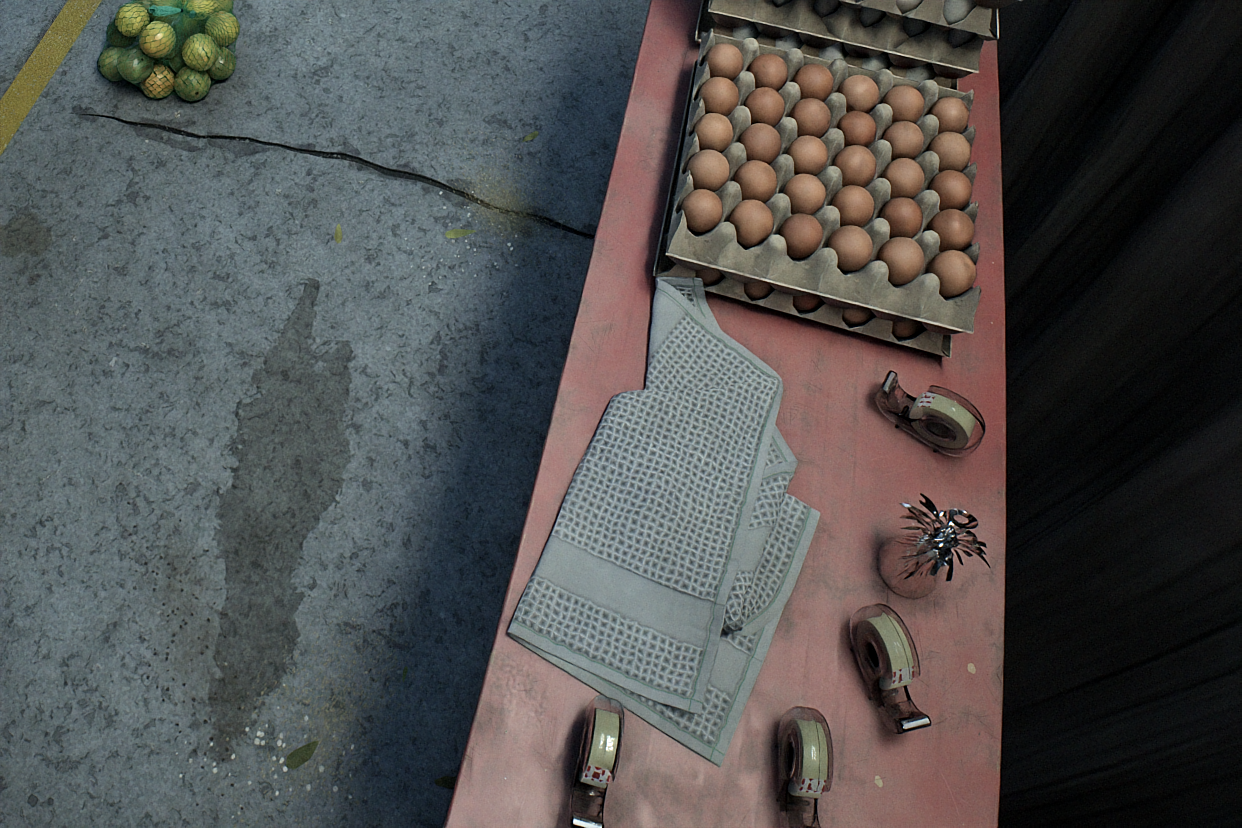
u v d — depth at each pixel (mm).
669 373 1088
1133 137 1301
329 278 1987
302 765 1485
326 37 2357
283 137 2190
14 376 1868
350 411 1825
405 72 2293
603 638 933
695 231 1122
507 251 2019
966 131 1165
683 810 849
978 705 890
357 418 1817
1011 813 1129
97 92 2267
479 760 878
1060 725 1157
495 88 2263
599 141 2175
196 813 1445
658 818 846
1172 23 1378
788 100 1200
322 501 1728
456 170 2135
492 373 1866
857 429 1055
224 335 1917
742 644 929
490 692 912
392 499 1730
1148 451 1173
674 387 1081
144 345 1905
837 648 926
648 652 925
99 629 1604
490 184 2114
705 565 956
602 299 1153
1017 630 1223
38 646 1587
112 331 1922
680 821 844
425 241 2034
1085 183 1388
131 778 1473
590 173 2127
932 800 845
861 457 1037
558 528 990
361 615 1616
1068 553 1128
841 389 1083
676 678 908
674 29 1394
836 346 1113
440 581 1648
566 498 1011
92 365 1881
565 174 2126
